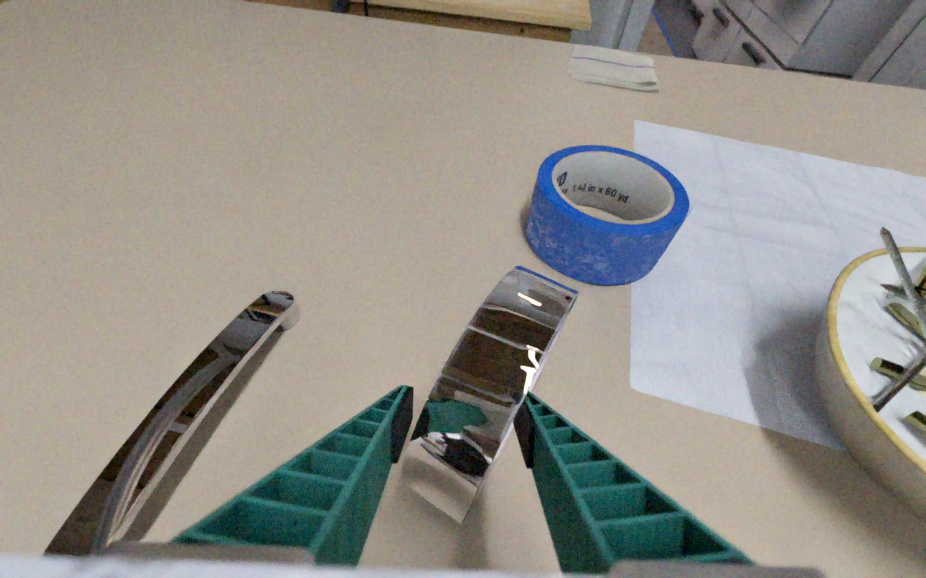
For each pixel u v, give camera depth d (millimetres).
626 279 262
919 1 1201
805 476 193
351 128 377
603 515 73
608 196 309
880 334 207
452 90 444
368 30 549
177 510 168
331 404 202
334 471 84
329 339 226
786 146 408
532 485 183
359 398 205
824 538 176
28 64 421
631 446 197
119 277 246
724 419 210
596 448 93
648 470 190
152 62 442
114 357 211
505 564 163
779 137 420
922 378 186
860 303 221
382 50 506
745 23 2380
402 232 288
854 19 1776
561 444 93
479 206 313
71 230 269
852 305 220
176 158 329
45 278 242
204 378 178
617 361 229
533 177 344
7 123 347
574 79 482
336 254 270
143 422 163
